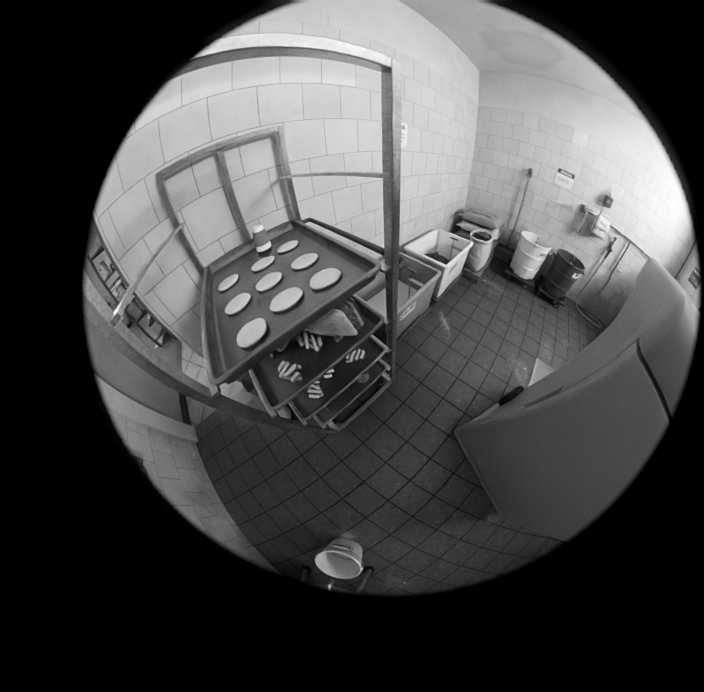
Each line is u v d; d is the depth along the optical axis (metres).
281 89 0.309
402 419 0.988
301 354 0.506
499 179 1.724
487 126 1.360
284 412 0.912
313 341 0.510
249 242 0.571
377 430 0.931
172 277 0.363
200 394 0.147
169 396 0.555
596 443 0.115
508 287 1.916
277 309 0.353
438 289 1.521
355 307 0.515
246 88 0.210
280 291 0.413
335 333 0.507
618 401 0.104
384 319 0.572
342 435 0.891
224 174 0.365
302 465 0.693
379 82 0.540
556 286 1.508
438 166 1.369
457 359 1.304
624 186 0.545
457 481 0.634
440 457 0.777
